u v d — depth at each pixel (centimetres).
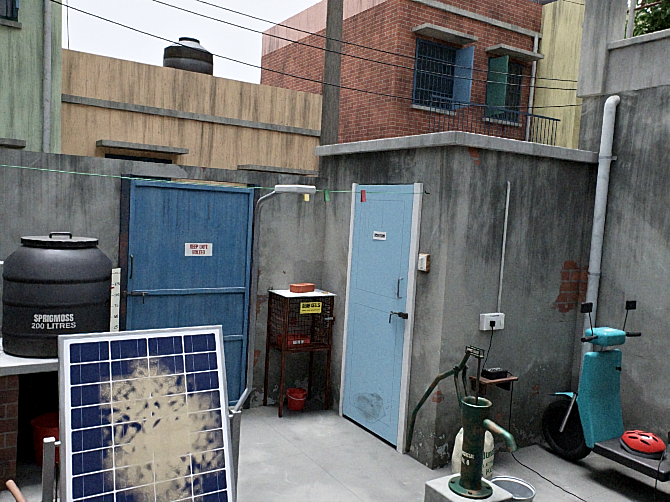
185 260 458.1
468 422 303.3
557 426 434.9
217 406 214.0
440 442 401.5
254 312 217.0
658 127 415.2
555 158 434.9
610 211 444.7
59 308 351.4
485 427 299.2
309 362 527.2
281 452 413.3
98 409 193.5
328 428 462.5
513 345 431.7
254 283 216.0
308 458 406.0
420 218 410.5
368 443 437.8
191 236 458.8
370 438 447.5
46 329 350.5
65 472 184.3
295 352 481.6
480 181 397.8
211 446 209.4
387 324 437.9
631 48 432.7
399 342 425.6
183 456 203.6
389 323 435.8
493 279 413.9
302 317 519.0
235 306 484.3
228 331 483.2
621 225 437.2
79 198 413.2
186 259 458.5
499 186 408.0
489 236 407.6
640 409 424.6
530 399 447.8
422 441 408.0
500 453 434.7
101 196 420.7
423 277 408.1
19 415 406.9
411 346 417.6
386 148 435.7
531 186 425.4
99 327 372.0
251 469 384.7
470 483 306.2
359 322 469.3
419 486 374.9
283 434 445.4
